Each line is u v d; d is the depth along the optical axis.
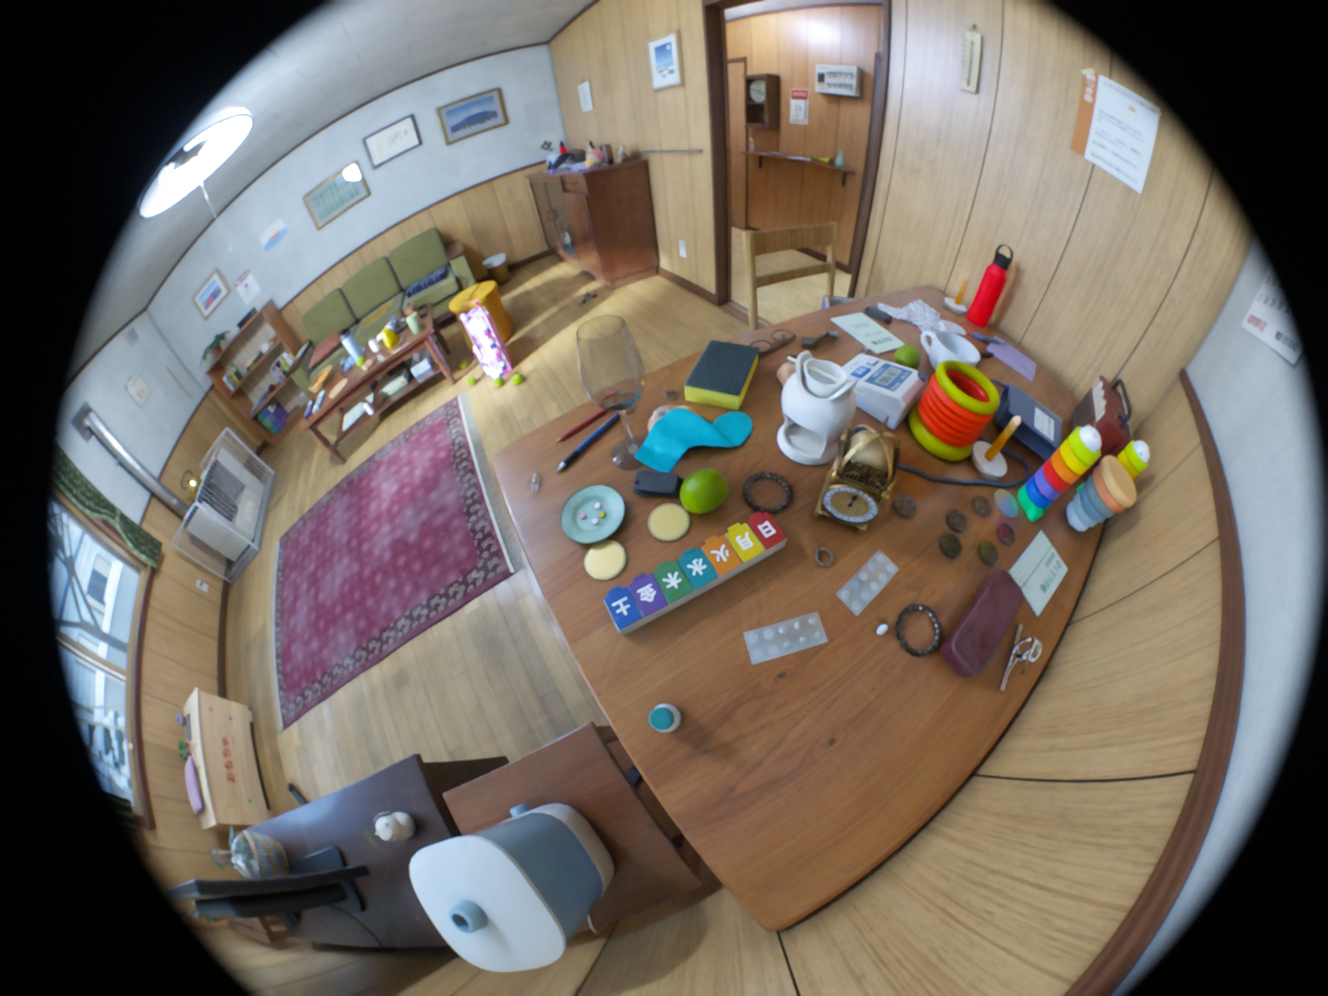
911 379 0.536
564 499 0.533
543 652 1.141
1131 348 0.390
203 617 0.951
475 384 1.908
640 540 0.492
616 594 0.429
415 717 1.017
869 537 0.473
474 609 1.224
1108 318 0.417
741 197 2.699
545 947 0.192
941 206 0.672
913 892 0.193
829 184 1.899
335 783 0.827
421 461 1.624
